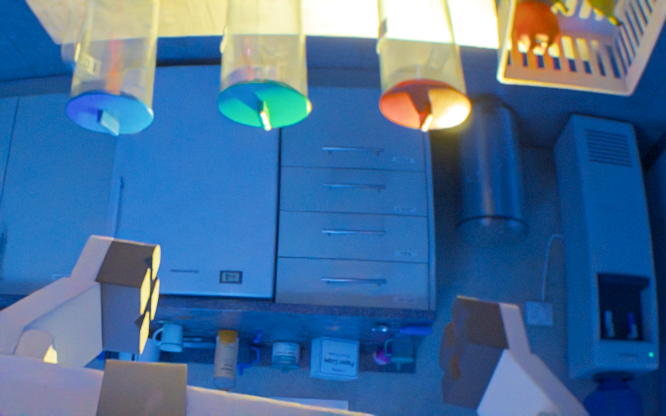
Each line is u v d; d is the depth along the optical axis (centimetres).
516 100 232.2
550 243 256.3
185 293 226.3
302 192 226.1
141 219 234.1
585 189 221.4
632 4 55.5
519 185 231.4
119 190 233.6
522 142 263.3
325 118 228.9
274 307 217.4
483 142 234.3
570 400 11.9
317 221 223.1
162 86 242.0
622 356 207.5
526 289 256.0
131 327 14.8
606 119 223.2
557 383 12.2
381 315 208.8
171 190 233.6
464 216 237.7
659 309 234.8
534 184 262.1
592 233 218.0
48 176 249.4
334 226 221.5
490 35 74.4
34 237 246.0
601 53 65.9
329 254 220.2
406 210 216.6
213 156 232.3
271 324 234.4
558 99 223.1
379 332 230.3
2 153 256.1
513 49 69.9
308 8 77.3
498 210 228.3
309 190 225.7
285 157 229.7
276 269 230.7
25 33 234.4
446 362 14.9
